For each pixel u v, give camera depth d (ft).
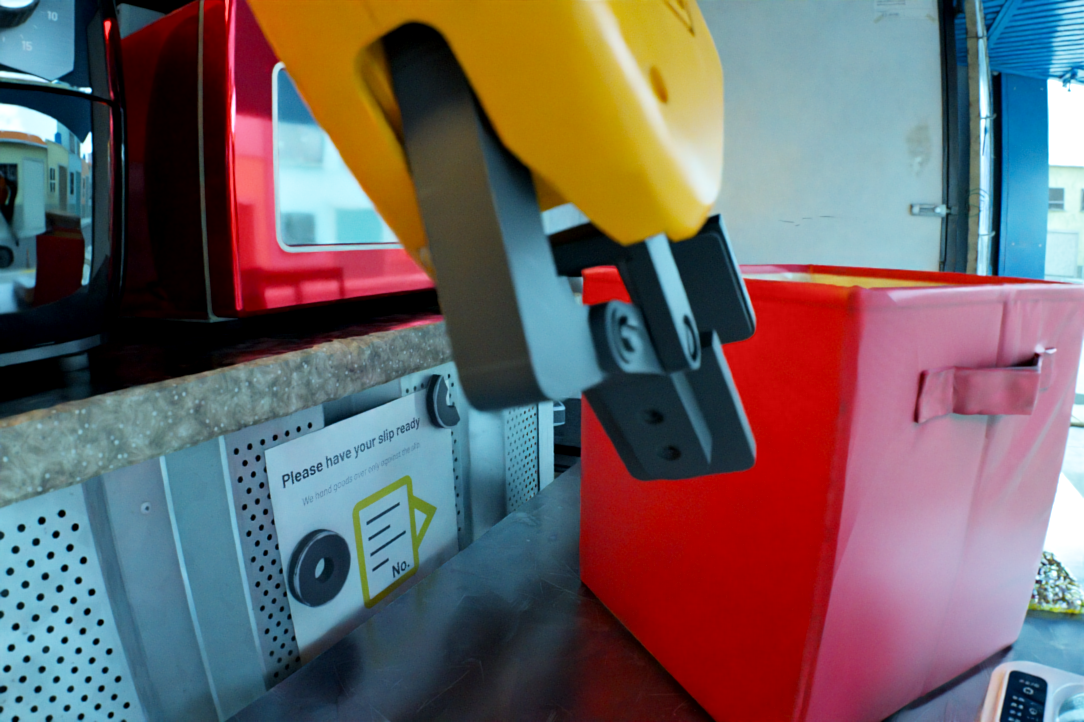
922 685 1.116
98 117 1.038
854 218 5.017
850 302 0.805
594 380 0.296
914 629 1.028
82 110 0.994
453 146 0.250
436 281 0.264
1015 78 9.162
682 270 0.536
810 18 4.846
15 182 0.893
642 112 0.232
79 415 0.845
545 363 0.256
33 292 0.960
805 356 0.885
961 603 1.094
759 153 5.285
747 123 5.281
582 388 0.282
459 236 0.255
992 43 8.066
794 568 0.932
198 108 1.486
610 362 0.310
